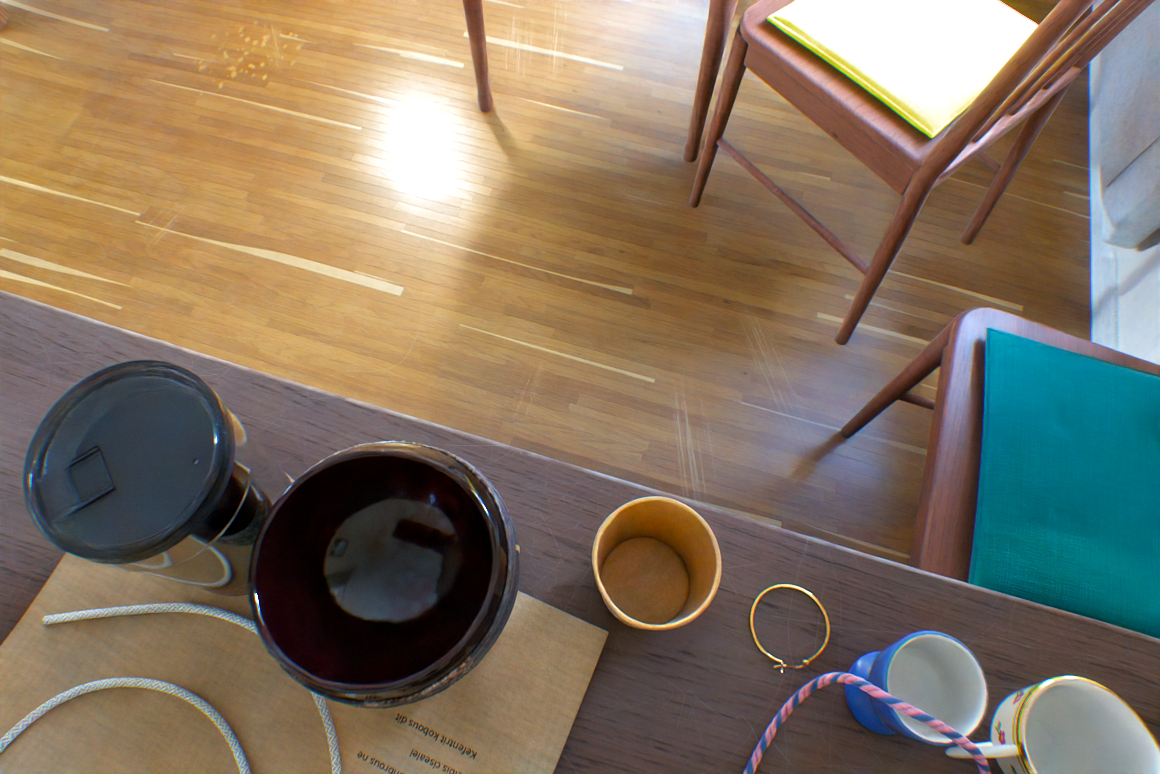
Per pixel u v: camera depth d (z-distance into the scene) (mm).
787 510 1287
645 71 1725
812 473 1316
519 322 1442
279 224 1537
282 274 1486
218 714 366
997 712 354
